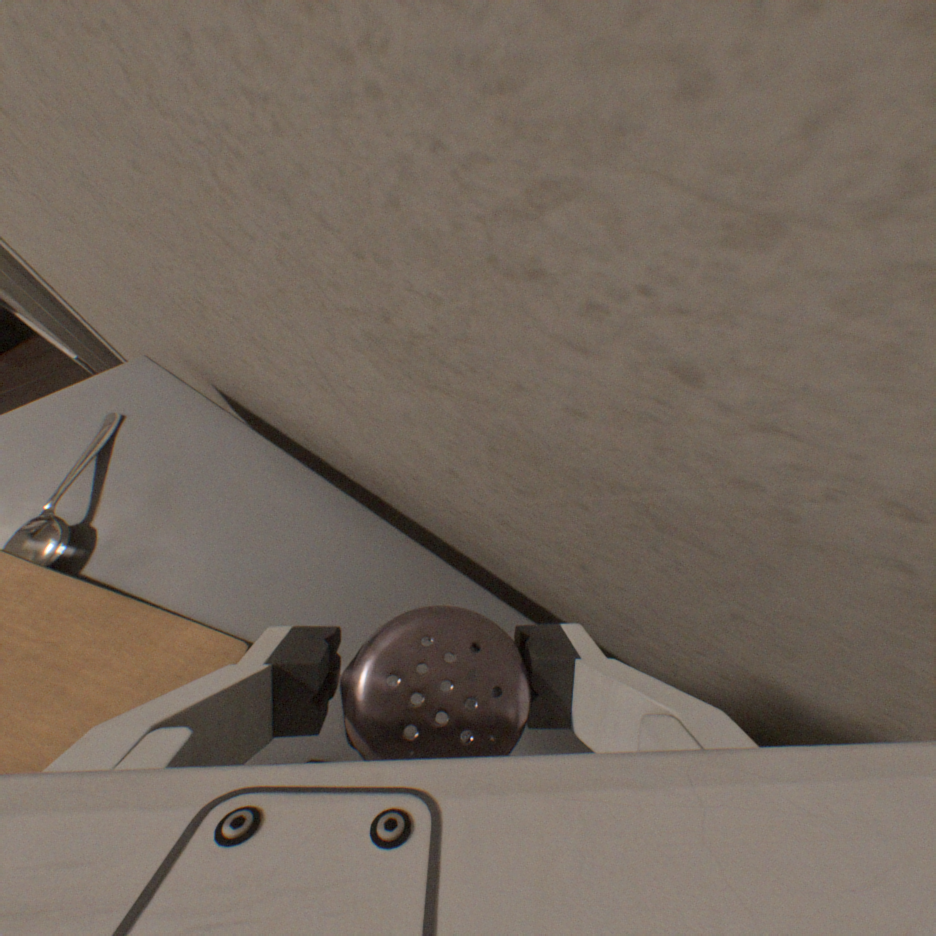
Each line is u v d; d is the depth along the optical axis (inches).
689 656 7.07
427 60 2.44
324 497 10.08
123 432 10.79
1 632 7.61
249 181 4.31
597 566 6.50
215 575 8.78
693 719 2.41
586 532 5.83
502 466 5.82
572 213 2.61
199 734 2.48
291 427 11.74
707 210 2.18
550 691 3.13
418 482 8.65
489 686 2.85
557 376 3.80
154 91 4.12
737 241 2.21
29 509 9.35
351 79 2.80
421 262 3.73
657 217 2.35
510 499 6.52
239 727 2.72
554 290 3.12
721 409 3.04
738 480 3.46
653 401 3.36
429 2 2.21
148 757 2.03
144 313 11.81
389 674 2.80
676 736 2.27
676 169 2.13
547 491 5.60
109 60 4.17
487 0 2.07
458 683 2.81
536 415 4.44
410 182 3.15
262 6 2.78
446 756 2.57
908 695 4.31
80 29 4.07
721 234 2.23
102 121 5.15
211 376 12.93
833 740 6.21
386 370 5.70
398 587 8.91
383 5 2.35
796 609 4.33
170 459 10.41
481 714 2.73
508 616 8.71
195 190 5.09
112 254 9.25
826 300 2.18
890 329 2.11
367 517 9.85
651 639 7.53
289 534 9.45
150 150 5.00
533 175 2.57
